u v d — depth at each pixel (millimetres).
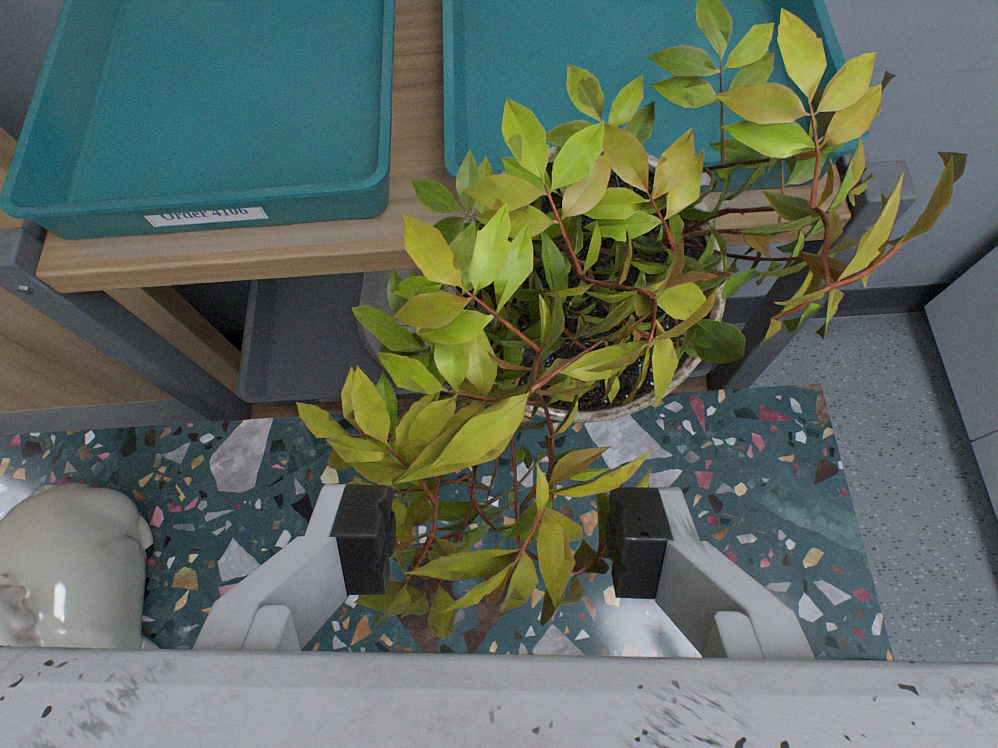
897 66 791
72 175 516
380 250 474
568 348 245
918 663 89
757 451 556
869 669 88
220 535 564
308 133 521
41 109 491
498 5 562
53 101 504
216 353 1041
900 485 1264
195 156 521
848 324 1404
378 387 175
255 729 81
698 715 82
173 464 593
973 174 991
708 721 81
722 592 109
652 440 567
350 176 500
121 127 540
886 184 438
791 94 125
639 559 123
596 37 537
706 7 159
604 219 153
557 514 118
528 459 210
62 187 506
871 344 1382
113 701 84
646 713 82
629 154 145
